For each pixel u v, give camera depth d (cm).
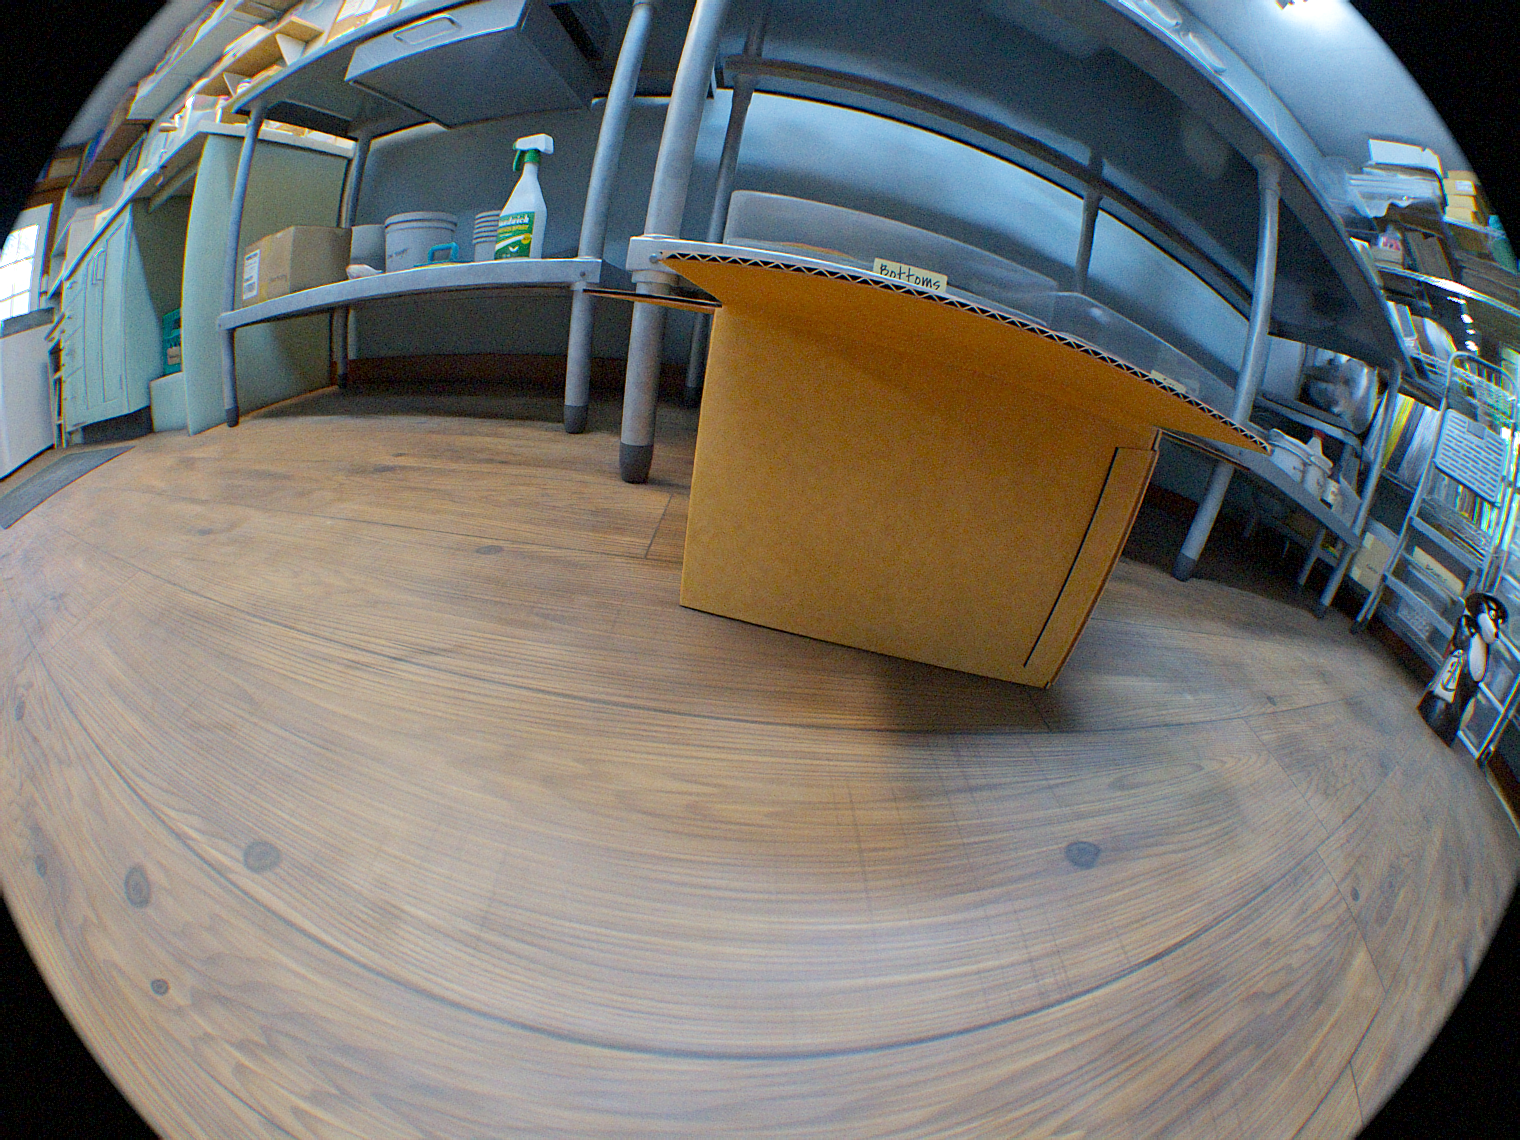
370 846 14.2
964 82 58.7
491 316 113.5
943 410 26.2
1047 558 28.7
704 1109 8.9
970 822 21.8
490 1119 6.5
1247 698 35.0
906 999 13.3
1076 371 17.6
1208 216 60.7
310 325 95.1
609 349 121.3
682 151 38.8
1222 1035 7.2
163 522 28.2
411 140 79.5
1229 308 103.5
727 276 17.4
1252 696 35.4
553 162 92.4
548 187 96.2
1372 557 76.3
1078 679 35.1
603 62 66.4
